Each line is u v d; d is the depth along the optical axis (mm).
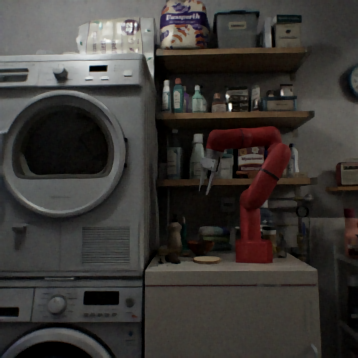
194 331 1046
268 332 1041
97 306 1088
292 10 1842
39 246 1118
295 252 1684
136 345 1075
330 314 1695
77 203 1121
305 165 1765
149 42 1574
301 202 1748
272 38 1654
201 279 1060
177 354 1042
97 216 1124
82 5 1875
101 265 1107
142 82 1159
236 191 1762
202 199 1762
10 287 1135
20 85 1152
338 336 1646
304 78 1807
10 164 1141
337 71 1806
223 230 1482
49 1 1881
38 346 1053
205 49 1579
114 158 1135
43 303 1095
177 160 1600
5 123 1160
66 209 1119
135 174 1133
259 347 1037
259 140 1243
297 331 1039
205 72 1802
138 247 1110
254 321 1045
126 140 1137
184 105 1688
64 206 1121
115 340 1079
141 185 1132
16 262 1115
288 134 1782
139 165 1135
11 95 1168
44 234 1121
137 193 1127
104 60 1181
